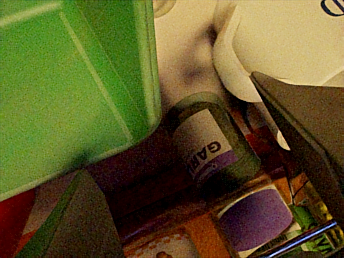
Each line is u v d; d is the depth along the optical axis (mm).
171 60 314
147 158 399
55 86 215
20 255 127
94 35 219
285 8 254
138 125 203
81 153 200
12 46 225
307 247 575
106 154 200
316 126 99
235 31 250
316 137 95
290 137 127
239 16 262
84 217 147
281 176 415
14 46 225
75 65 220
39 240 129
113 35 185
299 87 122
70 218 139
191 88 348
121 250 158
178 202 398
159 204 398
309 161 115
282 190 556
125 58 183
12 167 197
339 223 130
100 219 155
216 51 238
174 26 291
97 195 163
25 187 194
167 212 395
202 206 397
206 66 335
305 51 242
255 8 262
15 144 202
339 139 90
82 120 207
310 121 103
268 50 255
